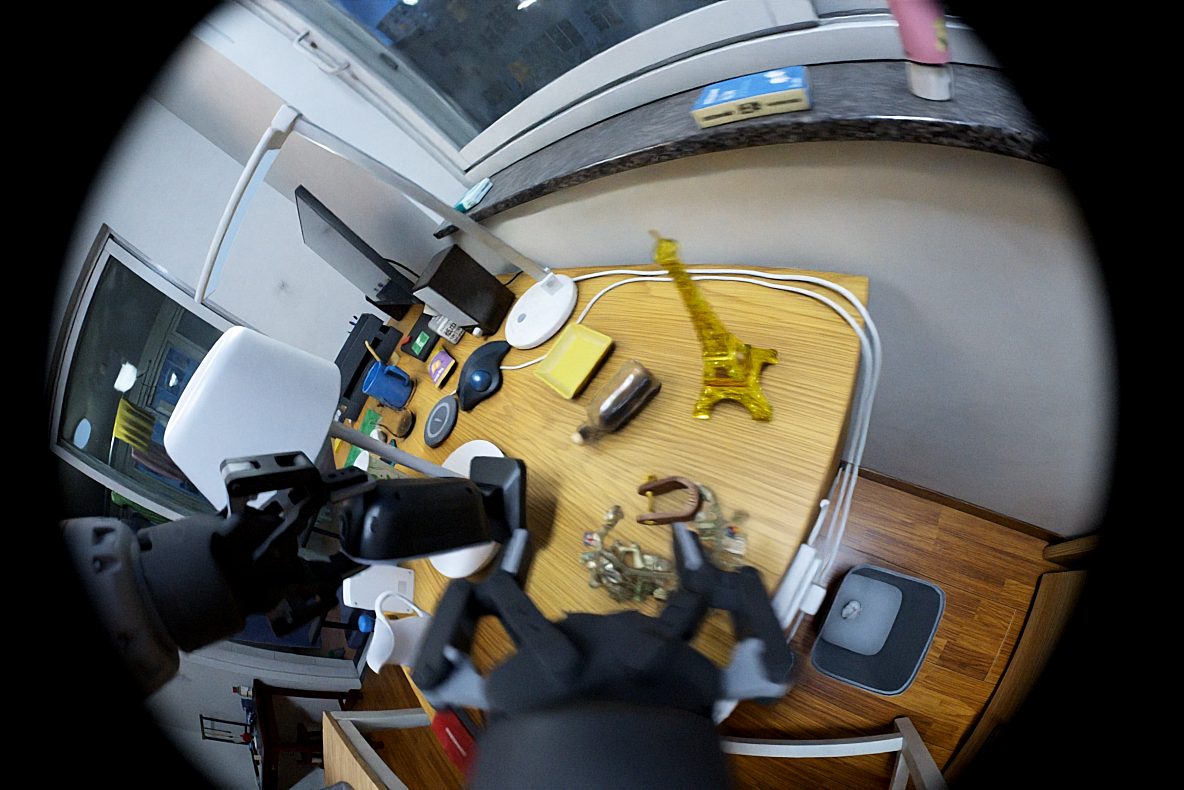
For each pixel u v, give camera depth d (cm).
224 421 16.2
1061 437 15.7
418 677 8.6
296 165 58.8
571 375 41.9
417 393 70.8
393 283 56.0
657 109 28.2
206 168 59.1
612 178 33.5
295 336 107.4
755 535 22.6
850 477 74.0
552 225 48.2
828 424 22.6
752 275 32.9
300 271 102.1
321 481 17.1
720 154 24.0
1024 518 31.8
